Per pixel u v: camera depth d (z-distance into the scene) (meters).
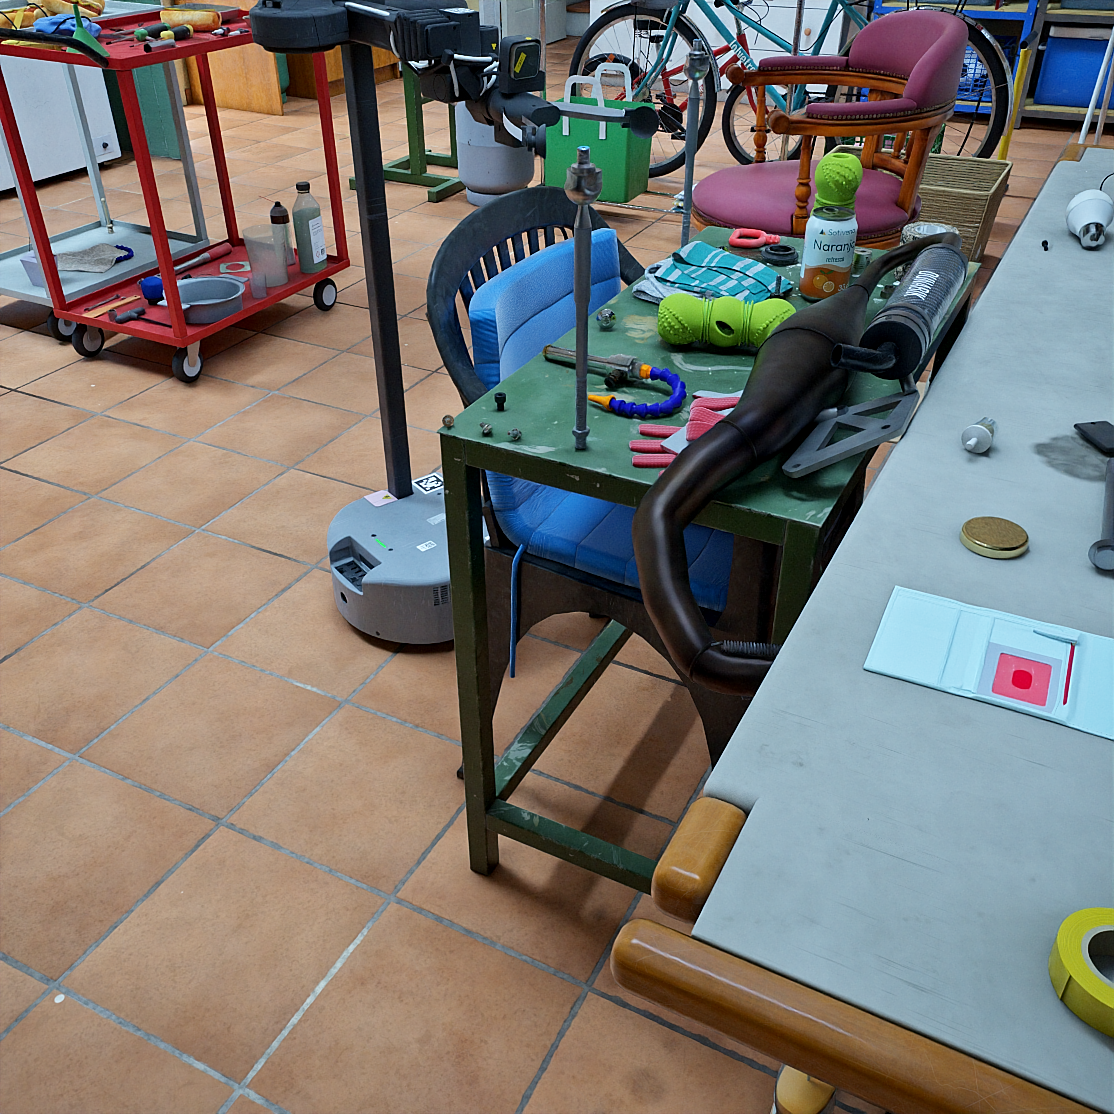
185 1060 1.334
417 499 2.118
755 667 0.880
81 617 2.074
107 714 1.847
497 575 1.509
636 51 6.054
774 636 1.106
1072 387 1.120
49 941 1.475
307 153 5.001
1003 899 0.590
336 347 3.147
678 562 0.966
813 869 0.606
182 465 2.566
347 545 2.019
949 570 0.848
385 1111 1.277
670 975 0.555
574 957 1.445
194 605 2.104
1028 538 0.869
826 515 1.030
